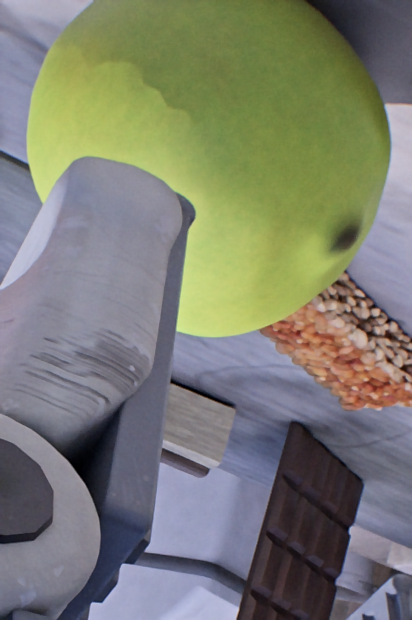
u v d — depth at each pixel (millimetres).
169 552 2177
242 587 2164
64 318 83
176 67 186
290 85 185
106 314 84
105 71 193
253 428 479
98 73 193
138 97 188
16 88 279
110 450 76
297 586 468
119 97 190
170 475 2245
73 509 68
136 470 75
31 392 76
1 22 254
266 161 185
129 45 191
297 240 196
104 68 193
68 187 97
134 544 73
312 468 464
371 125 194
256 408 453
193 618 2141
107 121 192
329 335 328
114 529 72
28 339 80
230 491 2139
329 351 337
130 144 190
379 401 366
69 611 78
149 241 94
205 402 451
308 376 403
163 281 92
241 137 184
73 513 68
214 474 2173
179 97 185
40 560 64
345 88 189
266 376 416
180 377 445
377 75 232
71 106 197
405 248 296
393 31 218
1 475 66
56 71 203
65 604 65
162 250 94
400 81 232
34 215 345
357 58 197
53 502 67
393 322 337
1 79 277
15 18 251
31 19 250
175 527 2189
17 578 62
